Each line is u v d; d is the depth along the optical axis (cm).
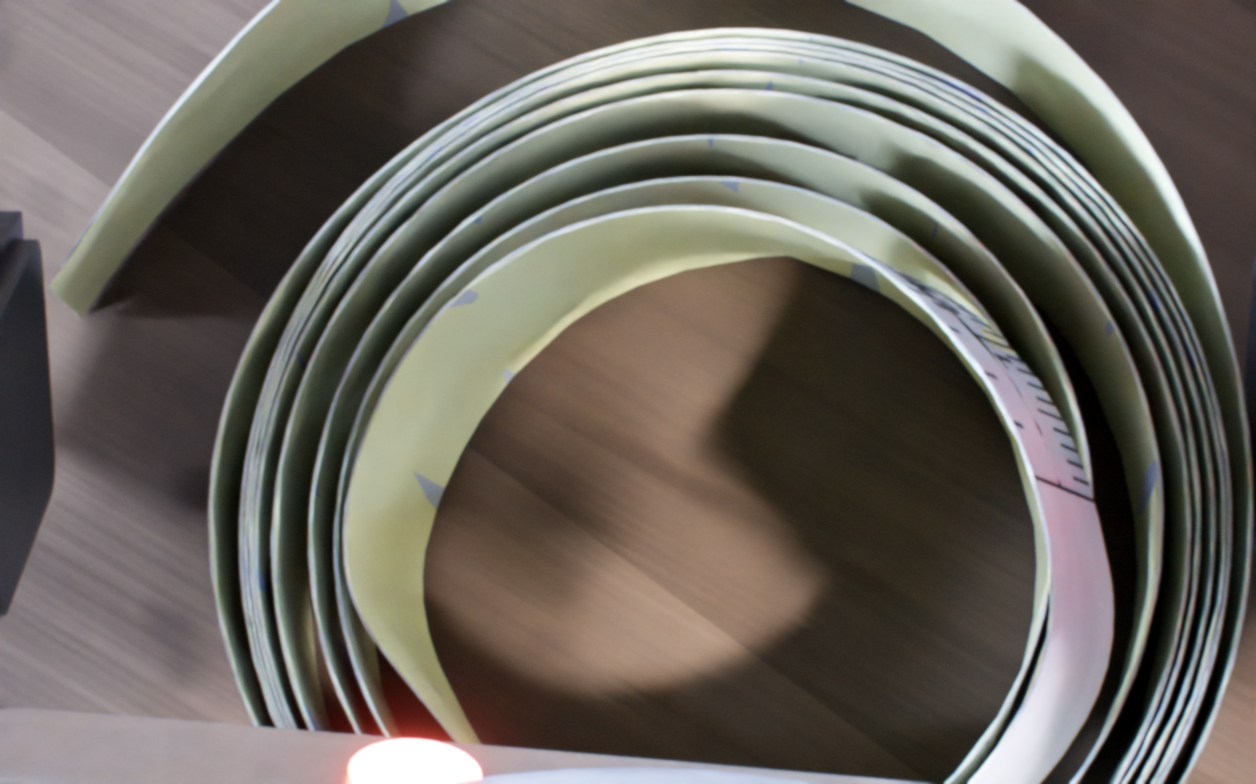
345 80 22.2
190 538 21.5
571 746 21.1
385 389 19.9
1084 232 20.5
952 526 21.3
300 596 21.0
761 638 21.2
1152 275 20.2
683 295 21.8
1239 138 21.8
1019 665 21.1
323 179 22.0
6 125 22.2
